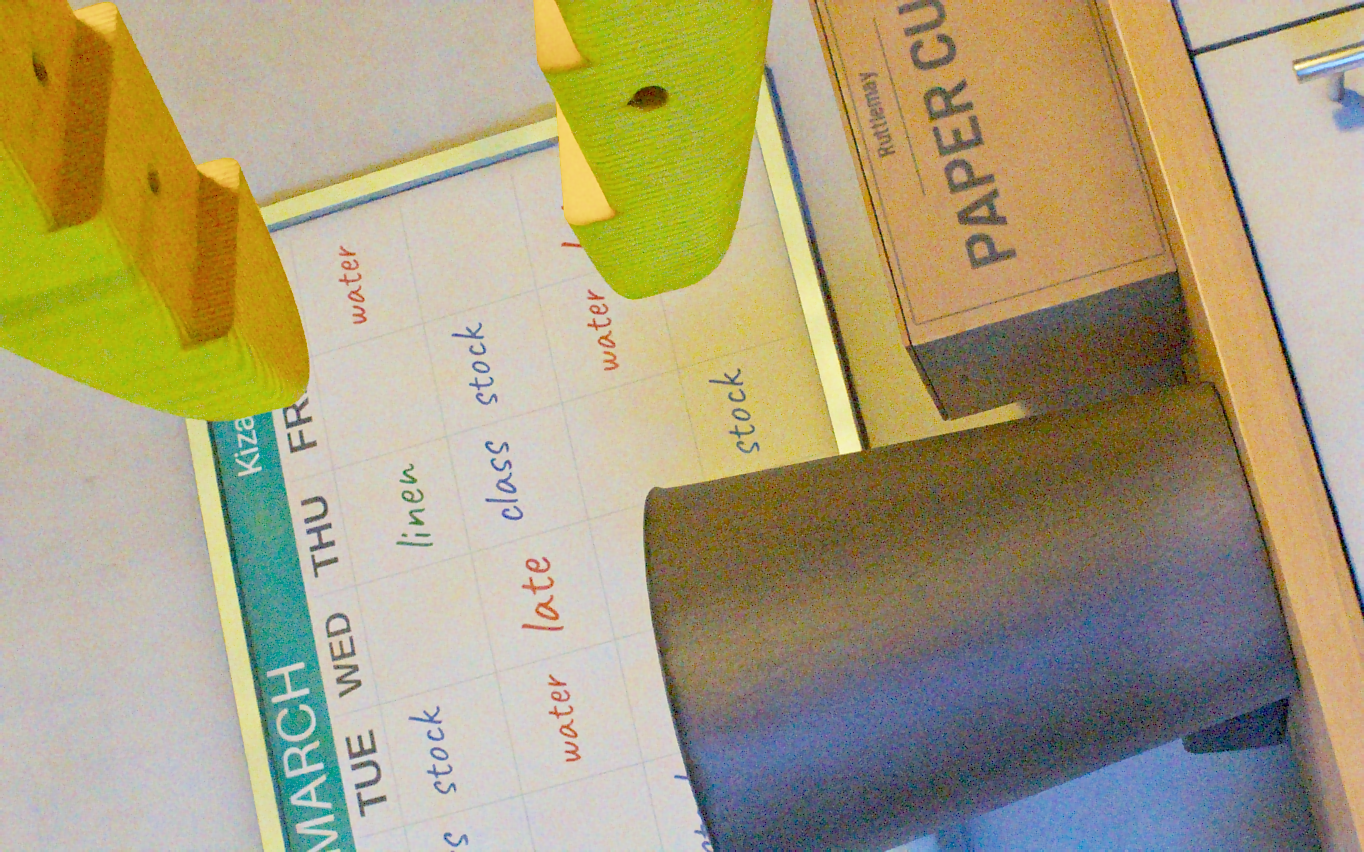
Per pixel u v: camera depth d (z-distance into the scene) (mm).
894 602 1447
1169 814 1817
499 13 2080
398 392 2001
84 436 2050
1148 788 1825
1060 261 1575
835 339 1943
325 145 2077
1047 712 1448
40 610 2018
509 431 1975
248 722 1942
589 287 1994
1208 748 1679
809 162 1997
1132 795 1826
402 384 2002
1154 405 1499
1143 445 1472
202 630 1988
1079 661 1442
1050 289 1573
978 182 1592
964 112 1601
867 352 1948
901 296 1587
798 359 1948
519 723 1914
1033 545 1450
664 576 1483
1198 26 1461
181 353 133
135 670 1990
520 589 1941
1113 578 1441
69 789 1974
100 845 1957
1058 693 1445
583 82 121
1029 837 1831
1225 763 1819
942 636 1440
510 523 1956
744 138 127
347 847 1913
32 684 2002
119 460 2038
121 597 2008
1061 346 1661
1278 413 1383
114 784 1968
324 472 1995
